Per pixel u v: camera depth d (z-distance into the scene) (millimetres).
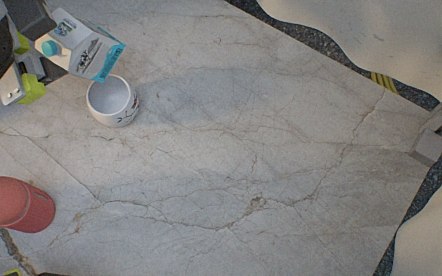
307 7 860
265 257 834
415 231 746
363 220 845
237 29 922
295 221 846
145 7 934
